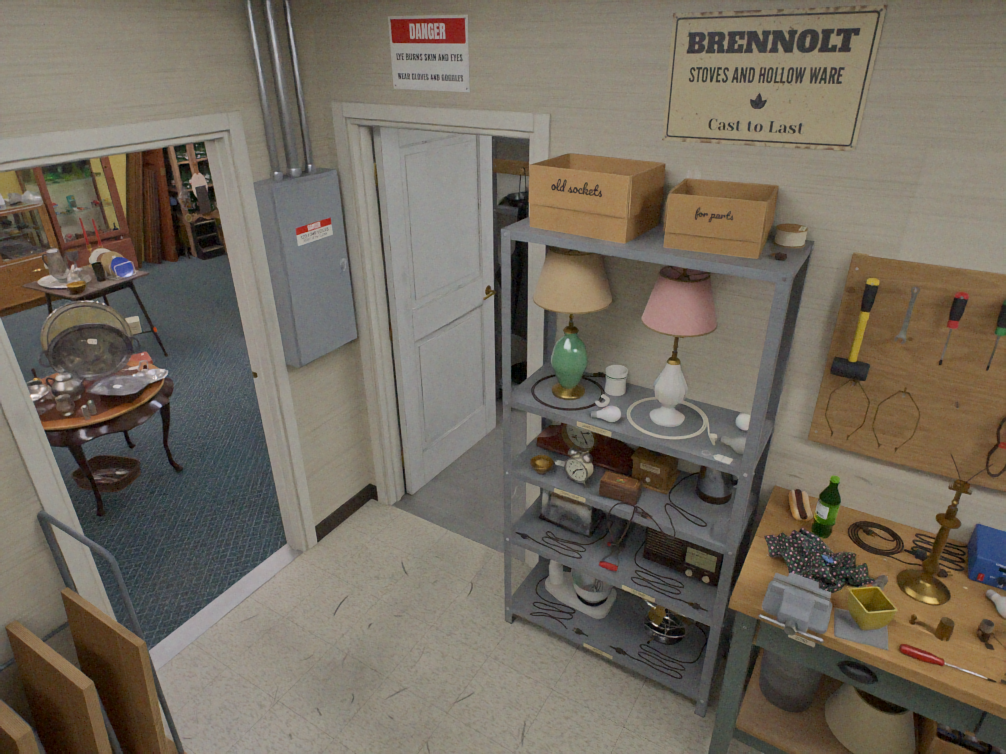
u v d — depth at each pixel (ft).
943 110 5.690
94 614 7.205
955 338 6.229
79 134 6.685
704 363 7.771
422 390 11.901
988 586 6.452
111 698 7.705
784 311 5.883
